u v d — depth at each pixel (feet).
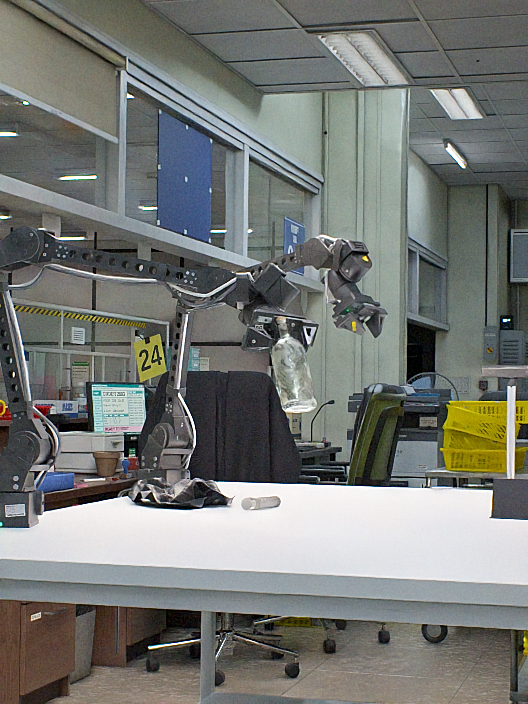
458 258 50.963
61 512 9.827
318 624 20.316
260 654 19.136
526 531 8.908
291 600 6.767
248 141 26.470
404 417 30.577
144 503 10.701
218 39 23.236
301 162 30.270
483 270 50.697
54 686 16.240
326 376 32.019
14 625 15.145
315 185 31.615
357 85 26.514
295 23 22.121
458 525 9.253
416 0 20.761
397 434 20.312
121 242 59.231
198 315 52.935
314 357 32.112
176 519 9.412
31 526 8.751
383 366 31.659
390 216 31.725
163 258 53.400
